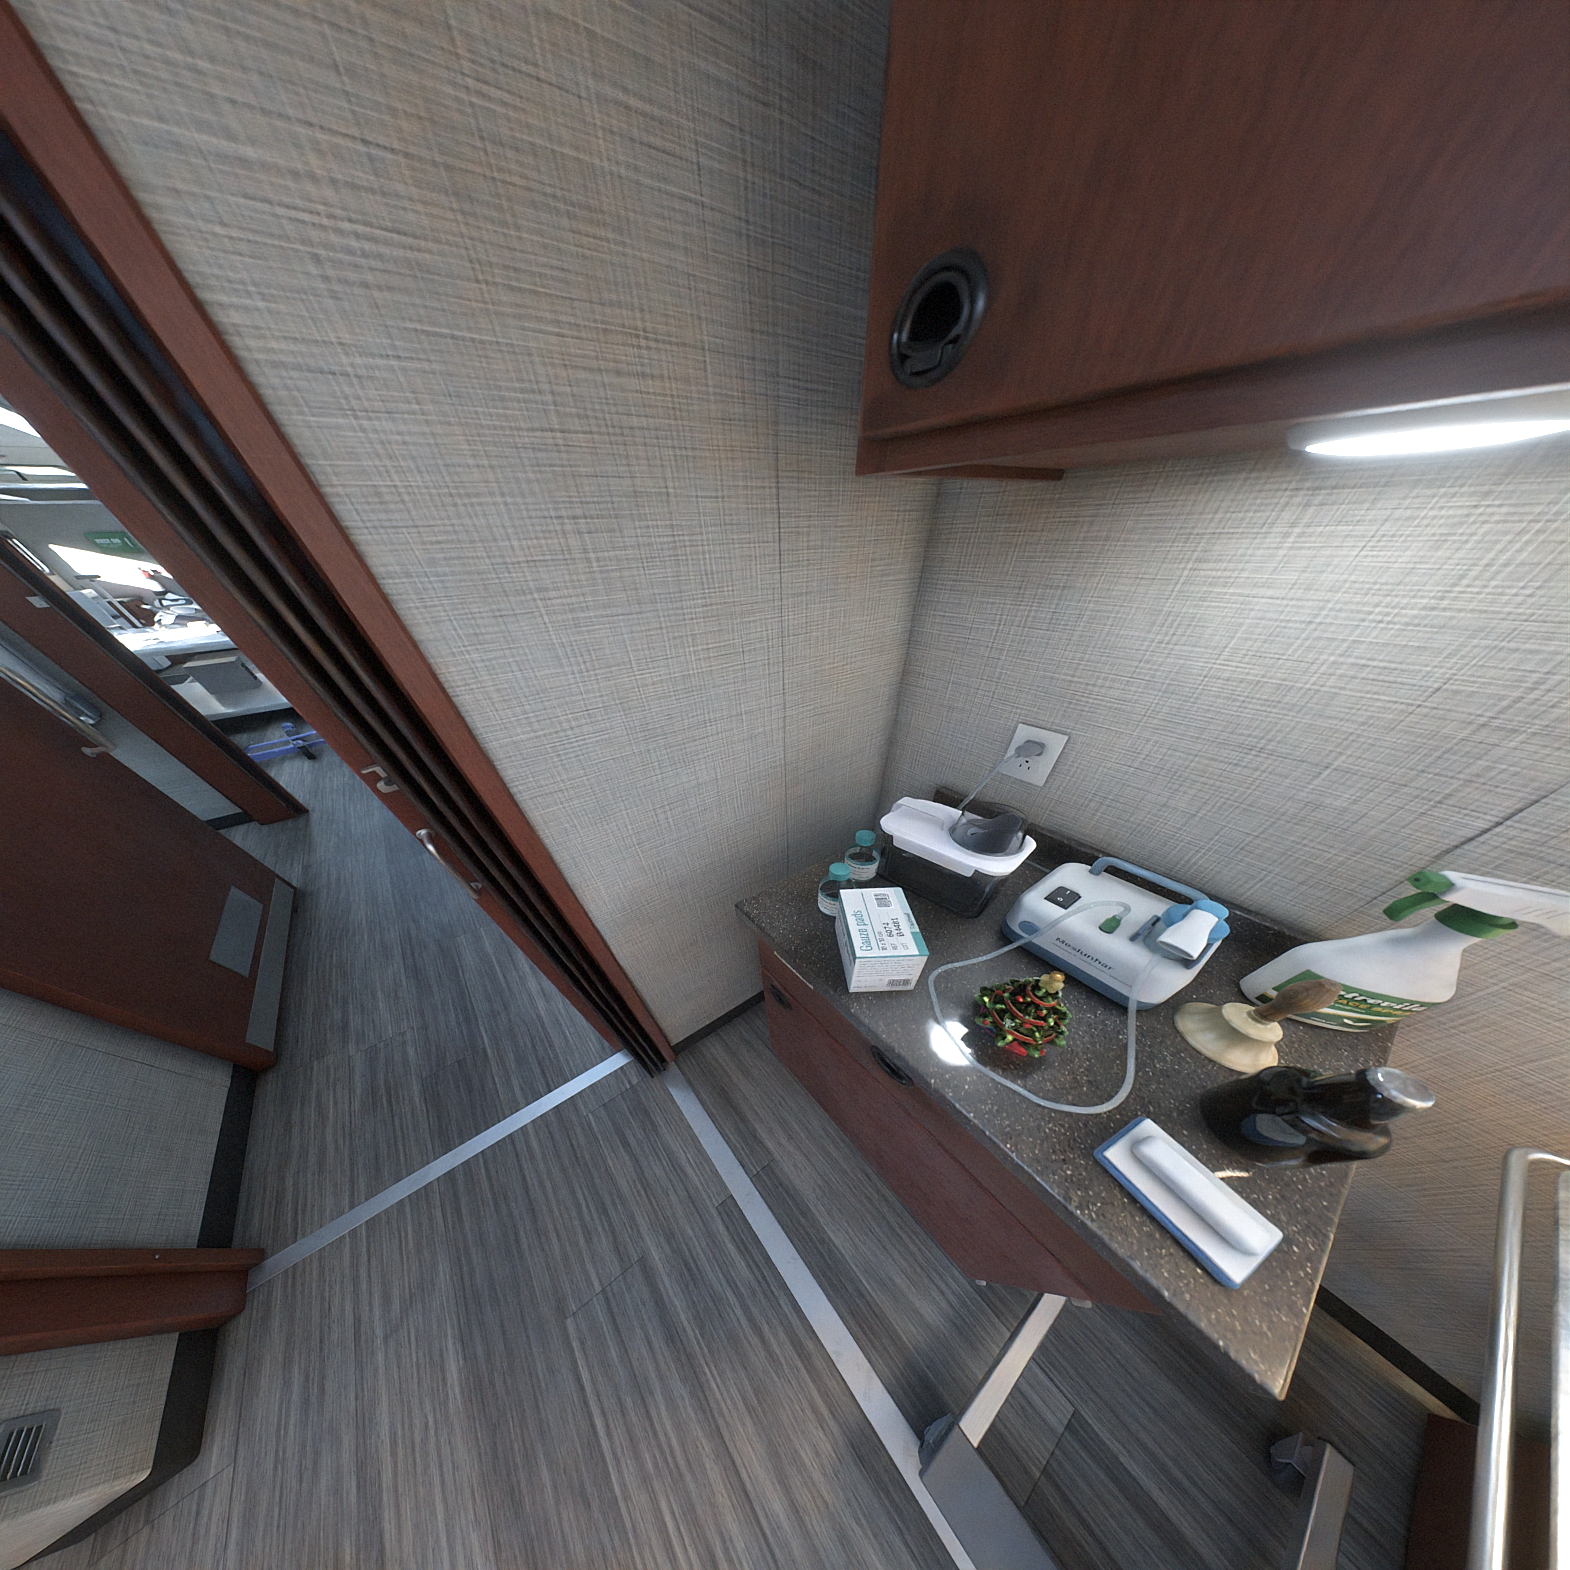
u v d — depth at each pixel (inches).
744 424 16.81
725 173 12.84
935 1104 19.56
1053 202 8.20
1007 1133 16.06
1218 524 16.81
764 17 11.64
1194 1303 12.47
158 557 13.39
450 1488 26.22
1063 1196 14.52
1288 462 14.95
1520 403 7.97
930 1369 29.34
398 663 14.72
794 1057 37.50
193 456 10.05
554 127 10.82
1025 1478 25.90
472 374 12.34
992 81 8.05
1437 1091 20.25
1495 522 12.81
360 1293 33.16
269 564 13.08
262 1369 30.25
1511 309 5.86
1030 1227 18.40
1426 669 14.92
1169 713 20.83
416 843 82.30
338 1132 42.28
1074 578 21.03
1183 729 20.73
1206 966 21.68
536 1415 28.31
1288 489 15.22
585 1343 30.76
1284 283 6.90
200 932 49.01
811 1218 35.94
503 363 12.54
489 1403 28.76
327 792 100.36
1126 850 25.54
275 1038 49.72
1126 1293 15.14
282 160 9.23
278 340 10.38
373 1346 30.95
